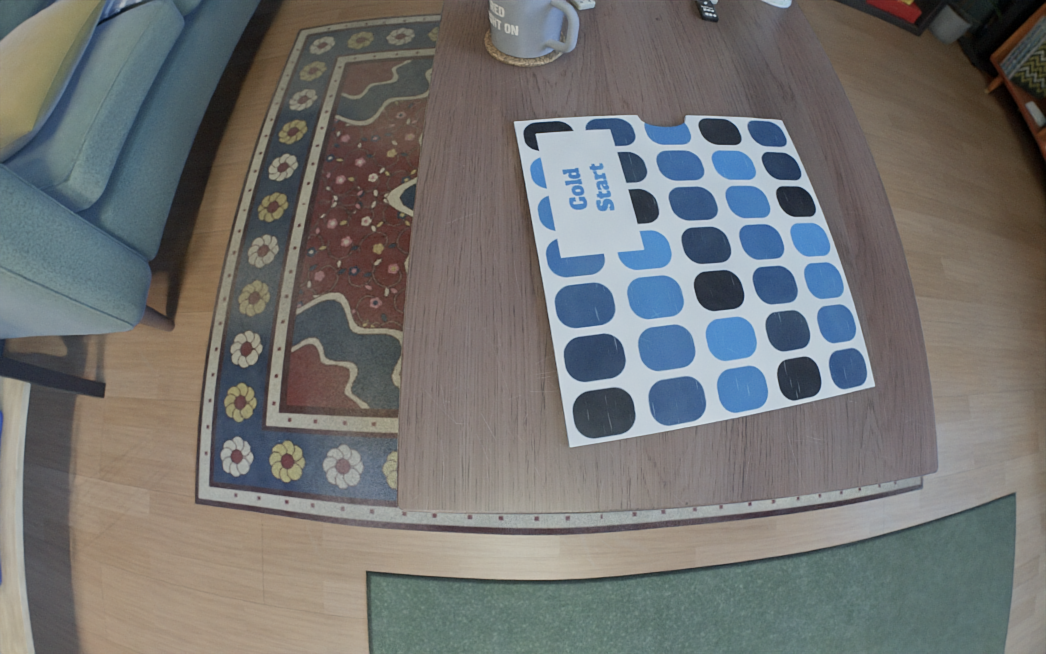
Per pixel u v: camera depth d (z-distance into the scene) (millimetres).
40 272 403
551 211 376
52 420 741
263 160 881
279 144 891
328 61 953
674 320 356
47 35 361
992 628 641
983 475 742
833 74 445
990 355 813
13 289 377
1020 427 769
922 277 854
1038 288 872
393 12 1005
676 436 340
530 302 362
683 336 353
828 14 1088
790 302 362
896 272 379
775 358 350
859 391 350
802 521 729
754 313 359
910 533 712
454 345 353
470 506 326
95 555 679
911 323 366
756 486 331
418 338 354
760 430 341
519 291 364
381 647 670
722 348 351
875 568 699
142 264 627
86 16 418
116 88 472
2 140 349
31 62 346
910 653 647
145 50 509
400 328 796
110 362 777
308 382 771
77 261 471
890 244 386
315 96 924
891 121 973
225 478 728
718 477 333
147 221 642
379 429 755
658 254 369
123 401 759
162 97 614
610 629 684
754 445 338
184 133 705
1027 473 739
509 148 396
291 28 1000
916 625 663
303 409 760
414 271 367
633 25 445
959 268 867
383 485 734
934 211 904
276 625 675
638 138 397
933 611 667
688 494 330
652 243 371
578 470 333
